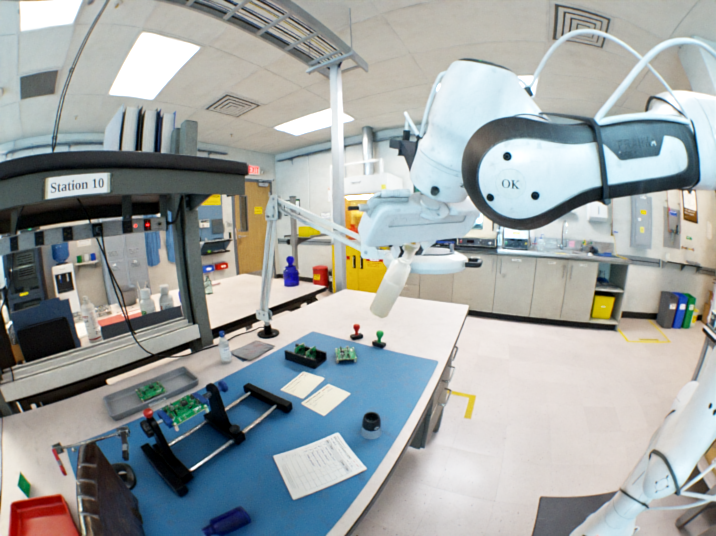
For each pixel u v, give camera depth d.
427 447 1.233
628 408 0.946
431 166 0.295
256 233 5.158
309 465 0.394
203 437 0.440
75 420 0.359
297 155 4.874
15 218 0.348
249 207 4.946
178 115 2.680
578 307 2.333
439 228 0.397
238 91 2.385
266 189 5.265
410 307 1.264
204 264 4.223
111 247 2.551
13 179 0.177
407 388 0.628
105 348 0.615
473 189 0.202
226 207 4.510
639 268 2.142
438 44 1.626
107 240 2.498
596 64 1.108
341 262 1.678
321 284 4.704
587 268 2.230
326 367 0.749
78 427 0.343
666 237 1.751
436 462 1.115
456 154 0.271
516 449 1.071
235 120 3.188
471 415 1.439
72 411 0.384
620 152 0.108
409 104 2.923
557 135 0.137
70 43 0.627
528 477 0.855
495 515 0.704
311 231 1.894
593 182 0.133
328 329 1.036
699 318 1.139
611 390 1.223
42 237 0.368
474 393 1.661
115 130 0.667
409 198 0.357
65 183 0.284
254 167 4.890
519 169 0.160
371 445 0.445
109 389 0.528
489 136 0.173
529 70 1.690
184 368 0.679
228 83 2.176
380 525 0.782
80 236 0.467
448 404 1.585
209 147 4.038
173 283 3.751
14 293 1.426
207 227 4.208
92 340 0.772
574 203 0.152
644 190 0.106
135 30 0.978
